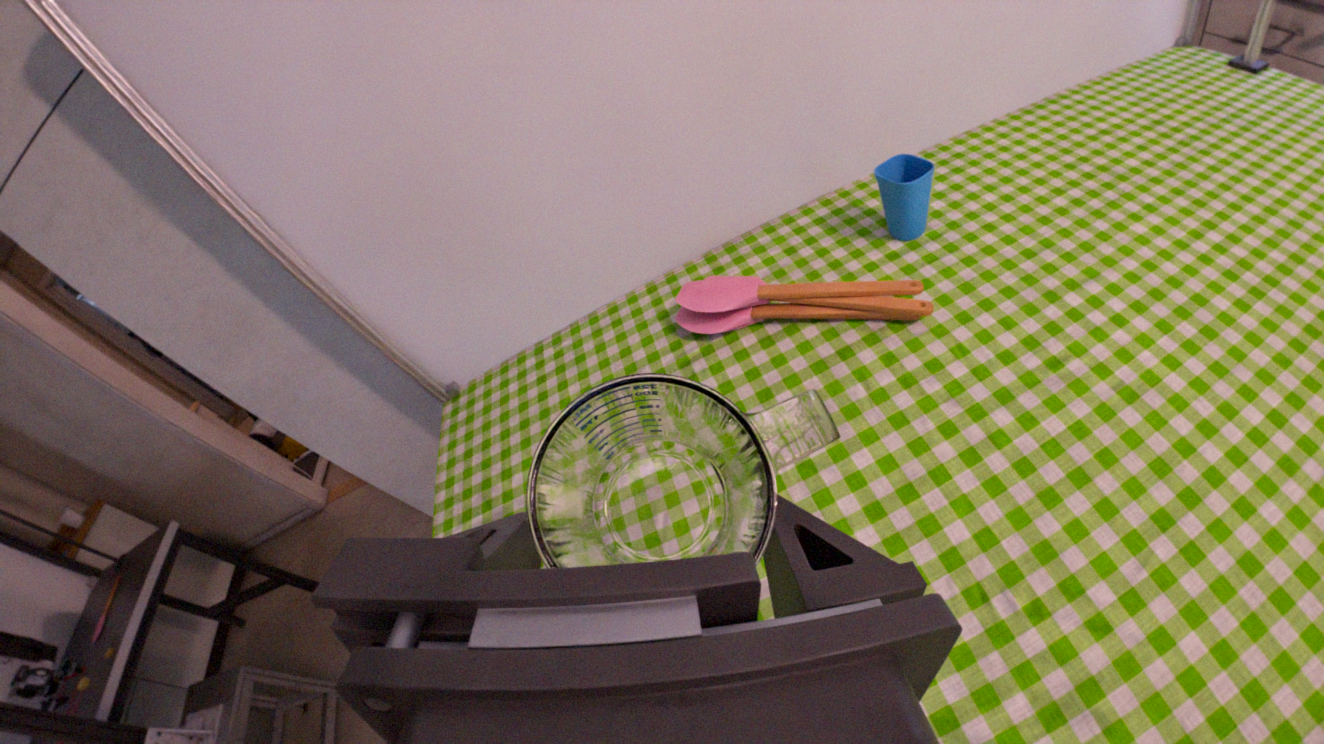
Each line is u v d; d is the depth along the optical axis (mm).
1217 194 419
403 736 51
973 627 290
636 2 433
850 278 558
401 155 459
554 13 416
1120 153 525
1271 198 382
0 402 987
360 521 1855
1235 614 212
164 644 1346
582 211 589
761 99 556
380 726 59
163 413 1366
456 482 577
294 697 1193
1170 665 216
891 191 509
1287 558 212
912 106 621
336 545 1813
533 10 407
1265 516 235
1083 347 387
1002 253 496
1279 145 419
